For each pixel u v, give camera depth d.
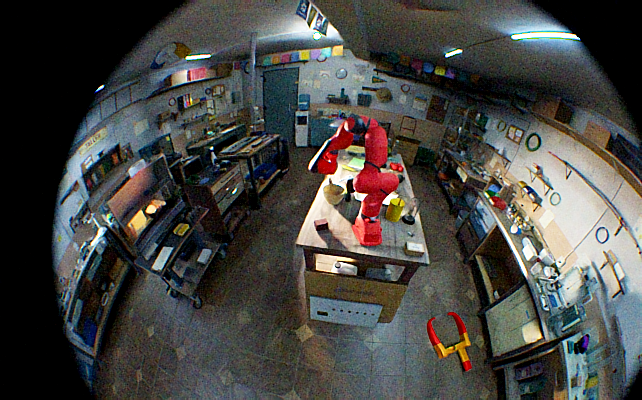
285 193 2.573
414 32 1.010
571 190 0.920
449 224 2.637
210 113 2.154
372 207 0.974
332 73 2.764
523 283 1.121
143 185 0.692
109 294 0.674
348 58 2.459
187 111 1.666
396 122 3.640
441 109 3.168
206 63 1.305
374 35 1.355
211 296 1.389
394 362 1.307
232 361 1.077
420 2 0.365
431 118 3.400
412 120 3.542
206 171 1.399
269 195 2.502
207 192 1.272
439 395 1.118
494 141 2.197
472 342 1.458
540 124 1.089
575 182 0.846
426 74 2.572
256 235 1.972
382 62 2.344
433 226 2.530
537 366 0.837
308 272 1.214
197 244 1.406
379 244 1.091
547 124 1.022
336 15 0.612
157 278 1.298
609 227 0.471
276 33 1.099
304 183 2.811
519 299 1.131
